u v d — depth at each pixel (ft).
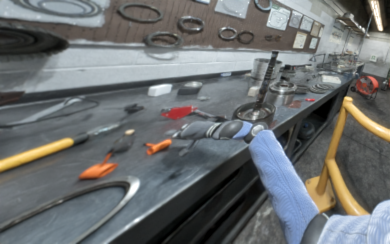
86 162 1.768
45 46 2.425
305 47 8.500
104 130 2.038
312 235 1.320
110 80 2.987
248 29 4.913
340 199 3.006
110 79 2.983
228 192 2.521
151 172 1.710
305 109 3.676
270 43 5.968
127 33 2.896
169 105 2.835
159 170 1.734
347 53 15.850
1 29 2.212
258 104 2.669
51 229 1.344
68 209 1.437
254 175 2.824
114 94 2.962
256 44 5.375
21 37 2.277
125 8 2.811
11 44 2.261
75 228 1.345
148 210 1.441
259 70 4.028
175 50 3.564
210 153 1.989
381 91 15.407
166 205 1.518
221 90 3.768
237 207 3.069
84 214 1.411
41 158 1.794
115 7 2.730
